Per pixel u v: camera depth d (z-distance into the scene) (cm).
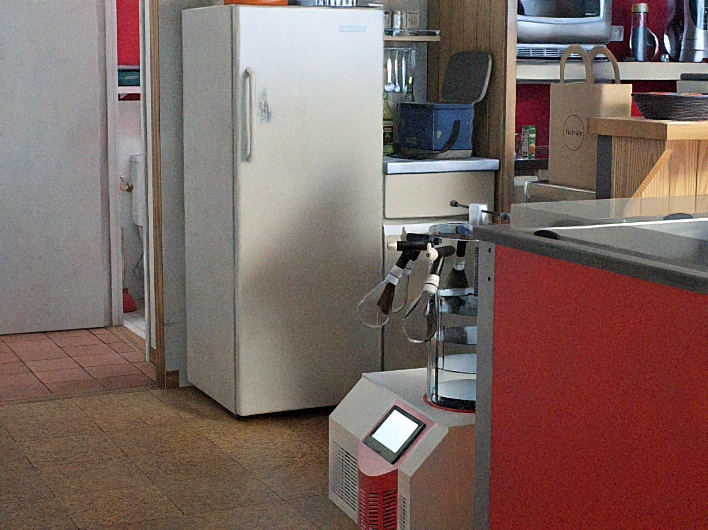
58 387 503.6
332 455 372.1
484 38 488.7
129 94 671.9
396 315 475.9
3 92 580.9
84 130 597.9
